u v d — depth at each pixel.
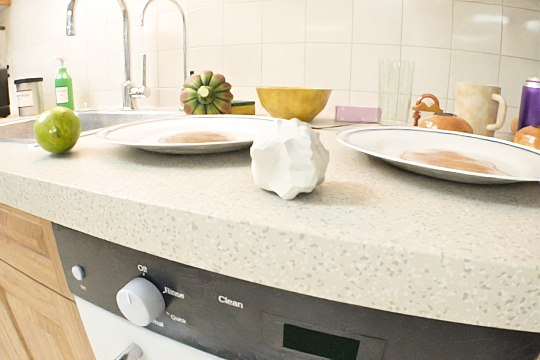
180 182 0.246
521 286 0.133
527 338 0.161
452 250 0.148
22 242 0.395
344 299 0.172
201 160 0.313
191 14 0.796
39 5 1.000
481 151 0.357
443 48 0.611
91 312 0.336
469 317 0.148
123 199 0.213
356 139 0.350
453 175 0.234
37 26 1.032
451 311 0.151
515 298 0.136
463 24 0.579
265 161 0.209
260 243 0.181
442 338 0.183
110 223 0.226
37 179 0.252
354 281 0.167
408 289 0.156
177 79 0.869
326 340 0.215
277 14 0.718
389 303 0.163
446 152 0.354
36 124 0.314
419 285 0.154
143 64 0.817
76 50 0.984
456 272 0.144
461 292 0.146
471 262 0.140
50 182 0.245
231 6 0.751
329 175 0.270
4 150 0.379
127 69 0.837
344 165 0.303
